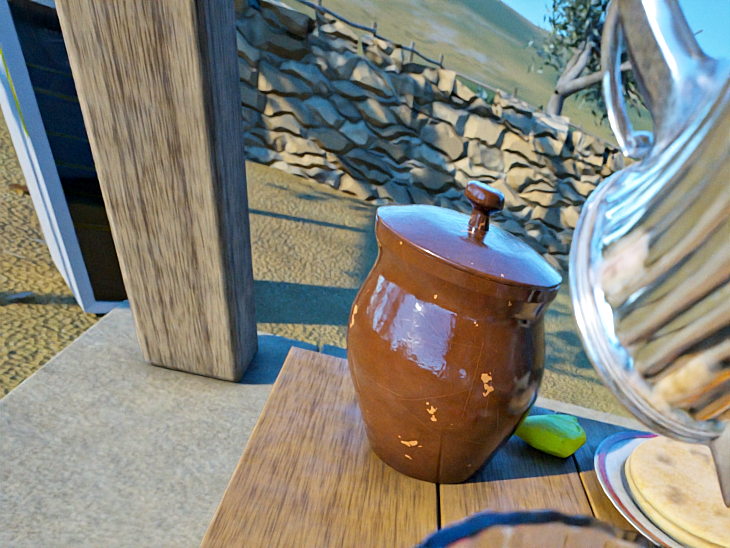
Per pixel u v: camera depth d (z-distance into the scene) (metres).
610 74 0.105
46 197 1.450
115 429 0.532
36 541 0.412
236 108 0.518
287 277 2.456
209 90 0.451
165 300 0.570
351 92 3.607
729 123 0.069
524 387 0.338
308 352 0.480
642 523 0.428
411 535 0.345
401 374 0.307
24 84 1.258
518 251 0.305
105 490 0.472
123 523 0.452
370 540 0.329
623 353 0.102
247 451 0.351
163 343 0.605
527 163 4.087
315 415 0.409
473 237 0.290
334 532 0.323
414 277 0.283
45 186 1.402
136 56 0.426
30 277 1.723
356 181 4.008
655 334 0.096
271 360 0.735
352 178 3.990
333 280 2.628
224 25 0.461
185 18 0.414
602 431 0.576
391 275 0.294
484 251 0.282
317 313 2.278
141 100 0.446
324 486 0.352
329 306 2.376
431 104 3.741
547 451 0.485
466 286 0.277
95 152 0.469
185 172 0.488
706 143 0.075
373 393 0.328
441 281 0.277
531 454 0.482
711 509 0.437
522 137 3.962
